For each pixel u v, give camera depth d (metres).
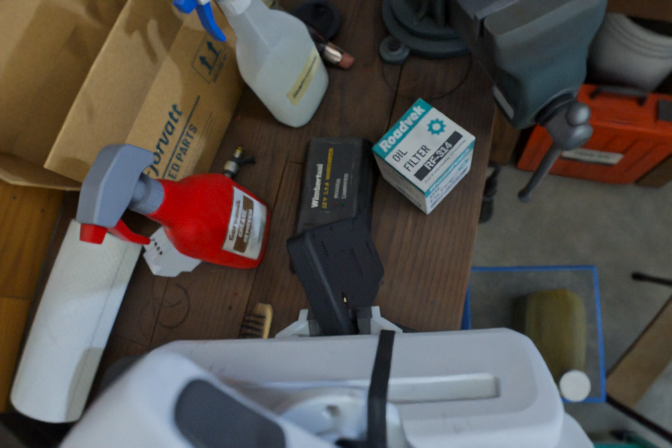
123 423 0.077
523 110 0.411
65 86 0.563
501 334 0.196
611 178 1.266
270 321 0.525
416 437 0.139
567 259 1.303
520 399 0.151
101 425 0.079
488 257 1.373
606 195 1.316
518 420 0.141
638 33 0.871
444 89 0.549
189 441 0.078
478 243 1.394
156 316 0.581
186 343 0.207
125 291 0.606
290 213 0.564
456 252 0.491
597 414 1.162
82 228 0.305
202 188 0.420
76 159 0.380
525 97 0.394
